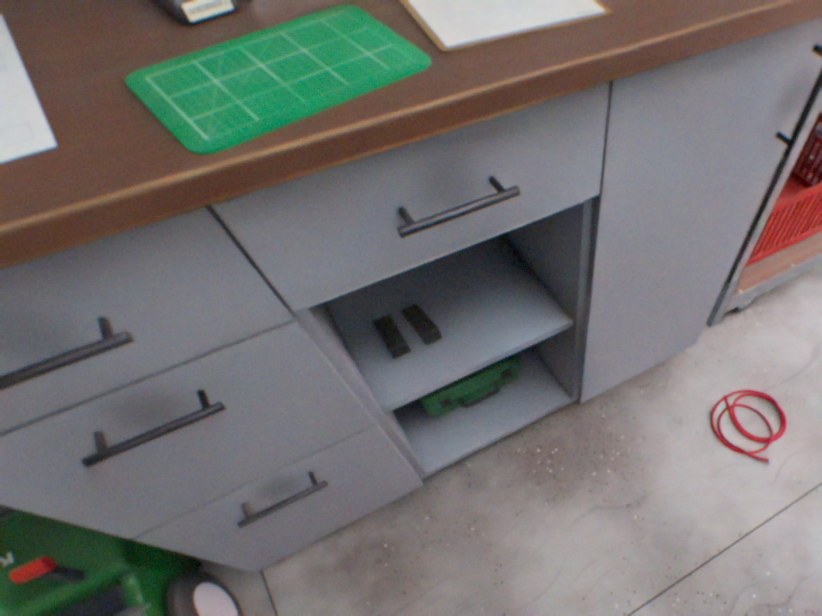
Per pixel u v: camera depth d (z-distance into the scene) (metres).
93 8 0.510
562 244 0.862
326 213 0.508
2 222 0.360
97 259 0.430
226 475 0.754
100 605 0.922
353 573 1.168
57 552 0.902
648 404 1.422
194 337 0.539
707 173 0.800
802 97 0.776
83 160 0.396
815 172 1.523
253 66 0.464
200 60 0.466
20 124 0.414
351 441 0.862
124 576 0.901
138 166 0.395
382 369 0.923
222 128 0.418
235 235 0.476
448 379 0.922
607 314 0.993
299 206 0.487
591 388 1.252
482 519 1.242
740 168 0.839
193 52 0.472
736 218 0.965
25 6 0.507
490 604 1.146
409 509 1.247
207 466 0.715
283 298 0.561
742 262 1.207
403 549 1.199
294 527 0.997
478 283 1.034
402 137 0.461
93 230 0.389
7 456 0.532
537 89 0.496
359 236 0.550
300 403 0.715
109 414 0.559
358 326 0.969
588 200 0.727
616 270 0.883
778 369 1.498
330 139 0.429
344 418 0.799
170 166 0.396
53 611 0.878
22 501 0.589
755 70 0.674
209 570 1.159
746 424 1.402
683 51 0.554
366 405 0.832
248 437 0.713
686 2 0.565
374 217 0.541
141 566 0.931
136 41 0.483
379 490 1.069
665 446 1.359
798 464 1.348
